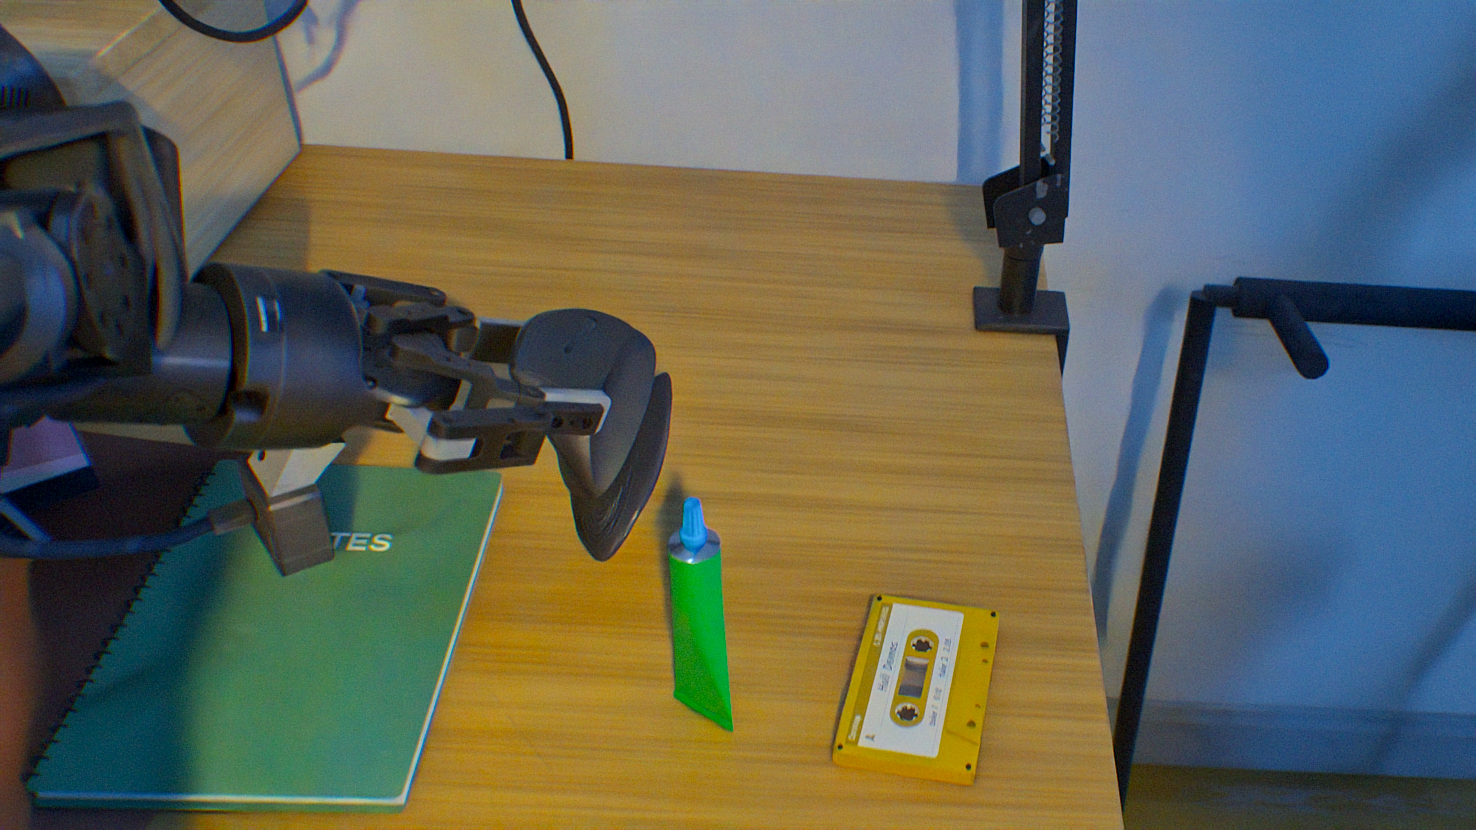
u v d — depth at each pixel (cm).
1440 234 108.6
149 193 46.2
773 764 57.7
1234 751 148.4
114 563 64.4
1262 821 144.9
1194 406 103.0
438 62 100.1
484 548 66.9
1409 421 120.7
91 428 72.9
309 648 59.5
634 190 98.8
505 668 61.1
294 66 100.4
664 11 97.5
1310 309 98.4
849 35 98.5
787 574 67.2
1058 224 83.0
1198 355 100.7
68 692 58.0
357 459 72.2
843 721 58.8
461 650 61.8
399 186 96.9
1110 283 111.8
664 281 88.8
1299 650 140.1
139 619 59.9
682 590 53.3
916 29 98.1
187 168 84.2
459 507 67.7
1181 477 106.0
